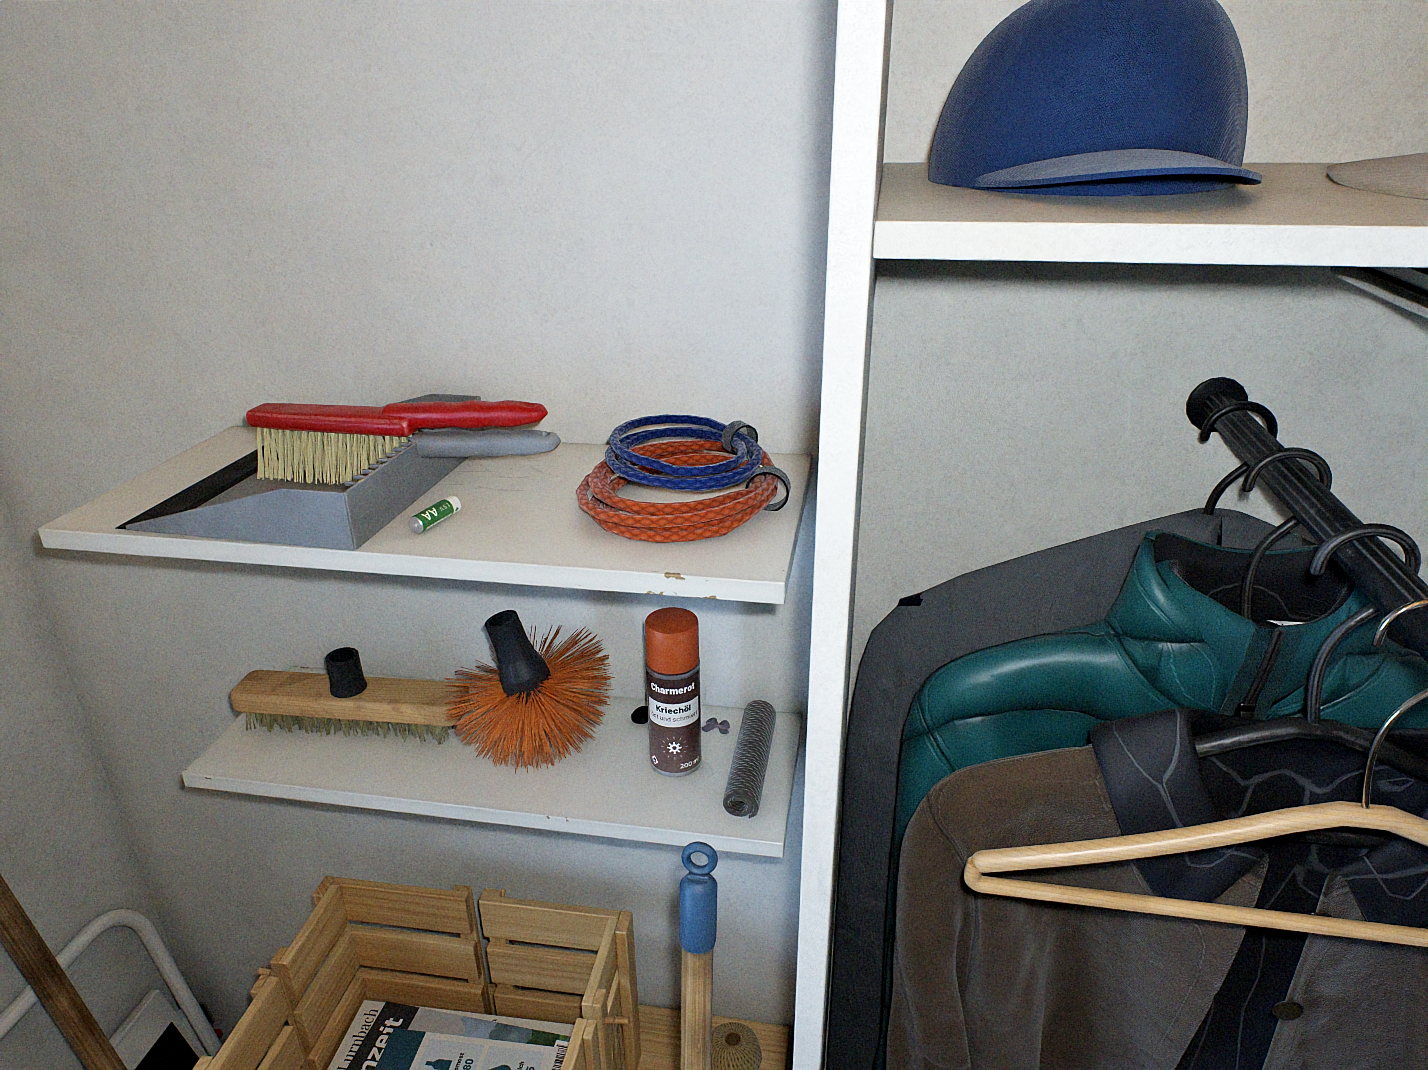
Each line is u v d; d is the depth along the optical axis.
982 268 0.793
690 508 0.731
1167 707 0.720
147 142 0.884
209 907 1.369
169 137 0.878
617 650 1.044
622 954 1.101
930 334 0.824
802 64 0.760
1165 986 0.685
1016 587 0.826
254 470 0.868
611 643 1.041
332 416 0.816
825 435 0.433
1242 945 0.702
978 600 0.838
